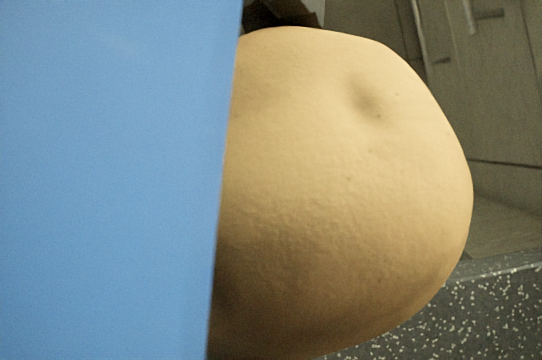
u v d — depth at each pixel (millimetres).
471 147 712
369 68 76
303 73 75
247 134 71
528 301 249
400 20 1118
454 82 744
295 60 77
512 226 441
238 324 74
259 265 69
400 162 68
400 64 80
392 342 263
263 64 78
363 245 66
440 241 69
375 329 76
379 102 73
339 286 68
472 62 617
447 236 70
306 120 70
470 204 75
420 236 67
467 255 383
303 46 80
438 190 68
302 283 69
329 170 67
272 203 67
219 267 71
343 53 78
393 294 70
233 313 73
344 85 75
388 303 71
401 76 77
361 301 70
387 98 73
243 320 73
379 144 69
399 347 262
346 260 67
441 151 71
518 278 249
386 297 70
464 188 72
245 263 70
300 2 89
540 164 439
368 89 74
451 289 256
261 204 68
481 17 460
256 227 68
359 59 78
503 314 251
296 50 79
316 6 95
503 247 374
